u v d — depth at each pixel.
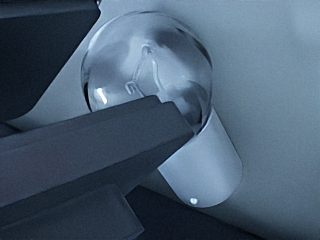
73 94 0.124
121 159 0.058
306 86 0.097
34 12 0.068
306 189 0.116
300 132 0.105
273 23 0.090
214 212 0.136
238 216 0.133
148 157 0.066
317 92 0.097
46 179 0.051
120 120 0.062
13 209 0.050
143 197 0.126
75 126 0.059
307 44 0.090
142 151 0.061
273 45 0.093
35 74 0.082
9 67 0.076
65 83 0.122
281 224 0.129
